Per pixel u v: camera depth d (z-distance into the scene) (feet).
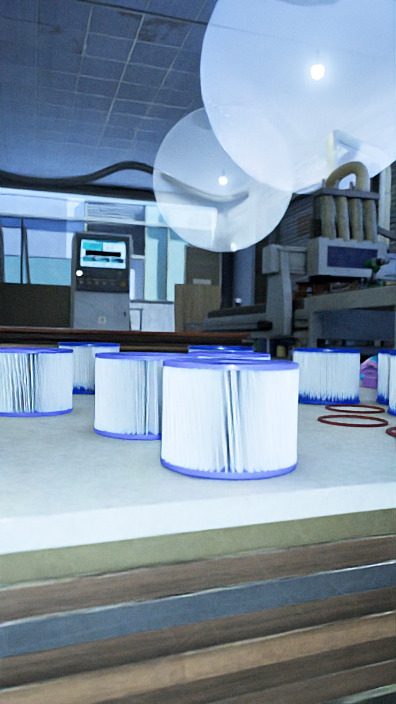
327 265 15.673
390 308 14.508
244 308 19.776
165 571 1.061
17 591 0.961
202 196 33.545
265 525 1.151
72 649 0.999
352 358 2.800
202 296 40.917
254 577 1.133
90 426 1.962
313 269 15.860
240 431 1.315
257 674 1.149
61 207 52.736
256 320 18.711
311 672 1.198
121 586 1.030
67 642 0.990
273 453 1.289
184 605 1.072
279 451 1.309
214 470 1.274
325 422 2.149
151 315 55.458
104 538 1.021
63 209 52.795
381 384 2.876
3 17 21.712
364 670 1.253
